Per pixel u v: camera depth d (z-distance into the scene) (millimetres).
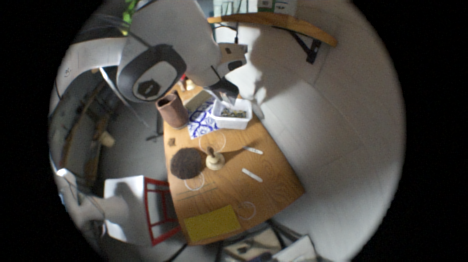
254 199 344
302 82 244
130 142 1493
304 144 313
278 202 329
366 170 104
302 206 375
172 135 514
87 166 872
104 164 1202
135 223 275
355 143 138
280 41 241
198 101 612
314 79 204
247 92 591
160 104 432
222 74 188
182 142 490
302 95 262
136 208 321
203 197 352
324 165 243
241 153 453
